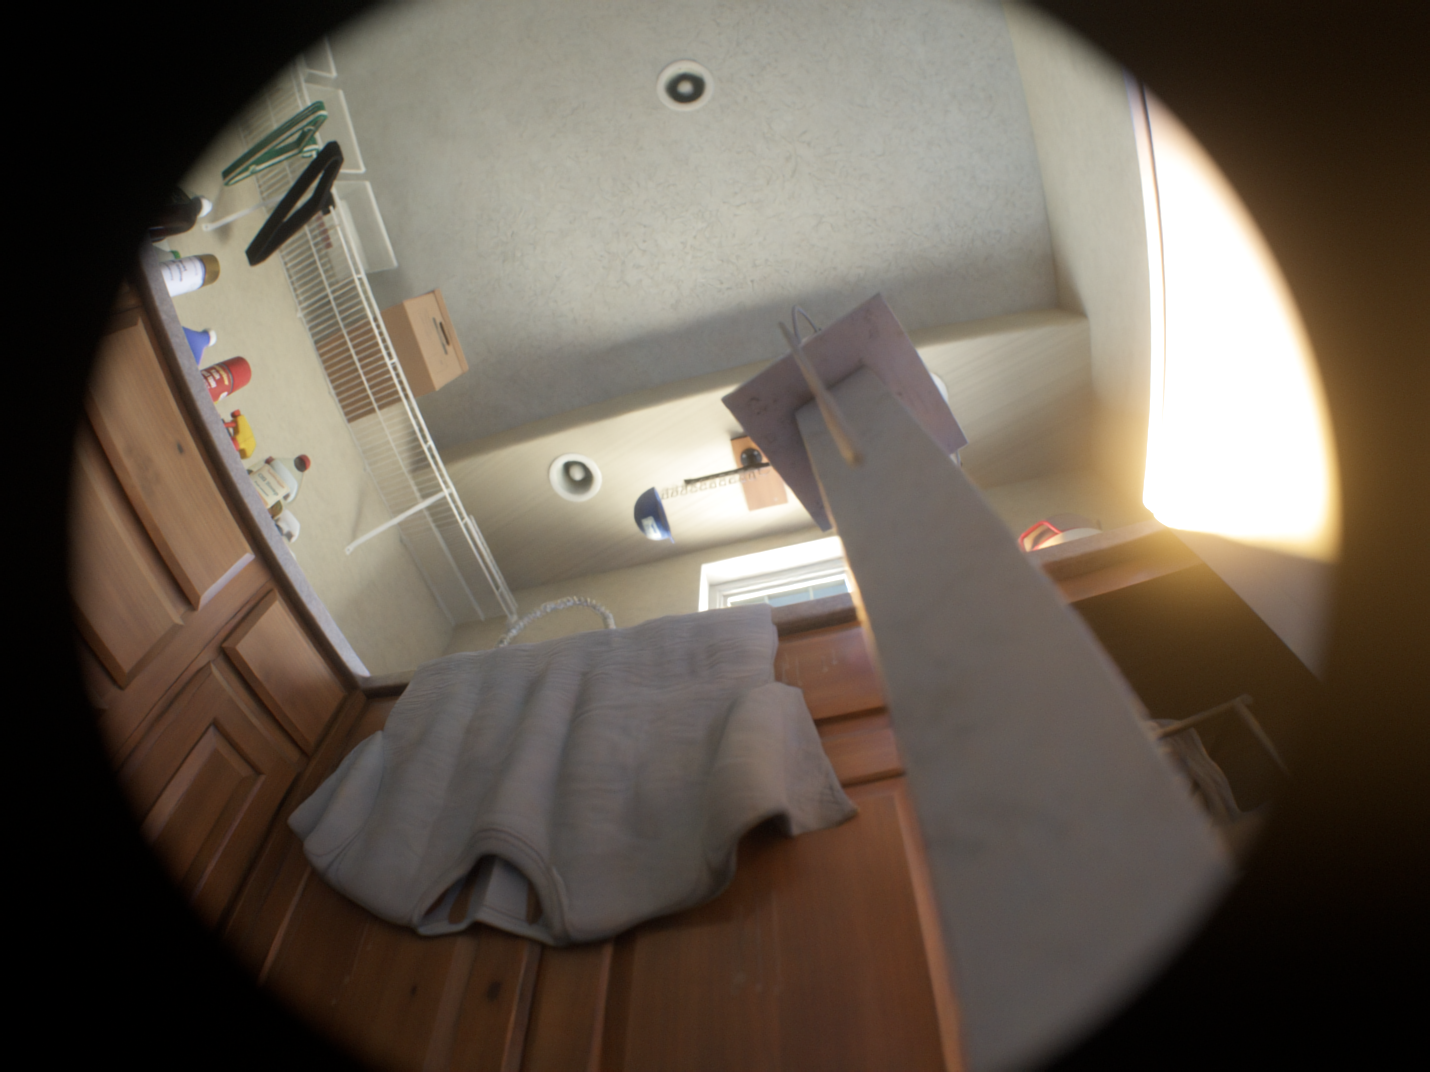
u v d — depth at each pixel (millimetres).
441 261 1925
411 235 1866
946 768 221
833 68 1543
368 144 1661
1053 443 1979
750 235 1881
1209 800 418
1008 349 1811
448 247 1898
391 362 1640
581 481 2237
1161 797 148
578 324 2062
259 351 1384
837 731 616
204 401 635
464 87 1577
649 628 810
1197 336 489
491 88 1587
